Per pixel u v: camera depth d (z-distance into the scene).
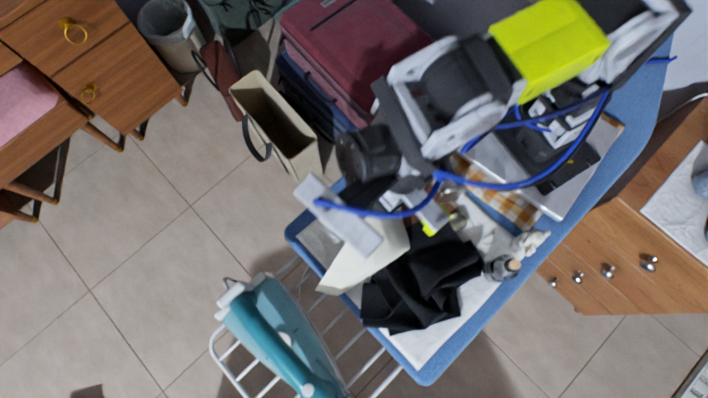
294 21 1.337
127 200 1.649
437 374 0.634
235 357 1.453
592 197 0.714
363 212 0.323
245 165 1.682
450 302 0.650
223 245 1.581
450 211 0.709
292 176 1.578
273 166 1.677
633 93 0.776
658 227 0.835
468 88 0.328
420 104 0.400
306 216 0.718
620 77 0.402
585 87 0.437
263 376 1.431
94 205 1.646
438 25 1.554
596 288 1.199
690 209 0.844
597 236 1.013
